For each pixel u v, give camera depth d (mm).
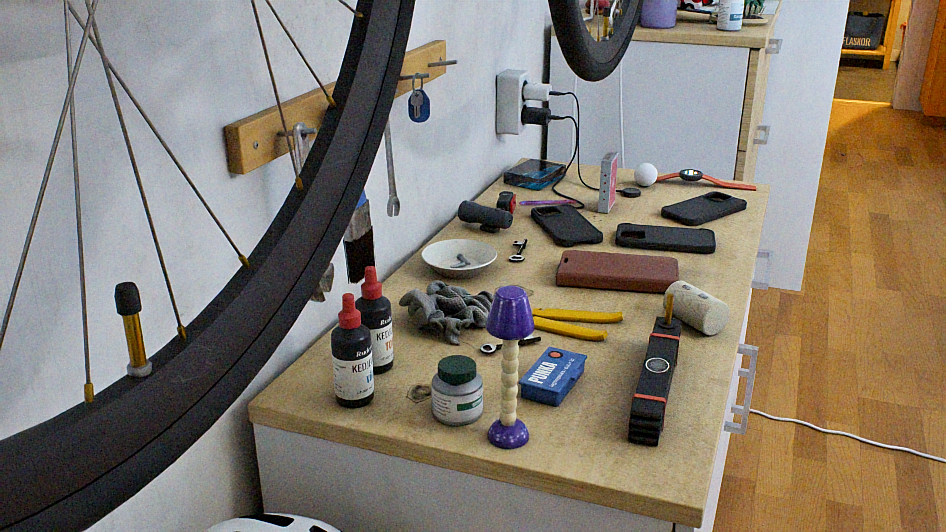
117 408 400
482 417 916
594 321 1108
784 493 1704
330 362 1020
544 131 1982
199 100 827
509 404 857
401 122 1257
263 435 958
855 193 3324
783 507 1666
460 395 885
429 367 1009
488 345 1049
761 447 1842
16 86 632
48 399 704
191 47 805
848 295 2512
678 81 1796
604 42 1267
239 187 907
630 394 956
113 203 740
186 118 813
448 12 1360
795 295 2512
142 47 746
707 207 1465
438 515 910
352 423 906
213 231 877
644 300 1169
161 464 424
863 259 2749
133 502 821
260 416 939
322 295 989
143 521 839
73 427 377
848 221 3053
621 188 1591
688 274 1246
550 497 848
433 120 1366
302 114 967
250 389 983
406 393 959
